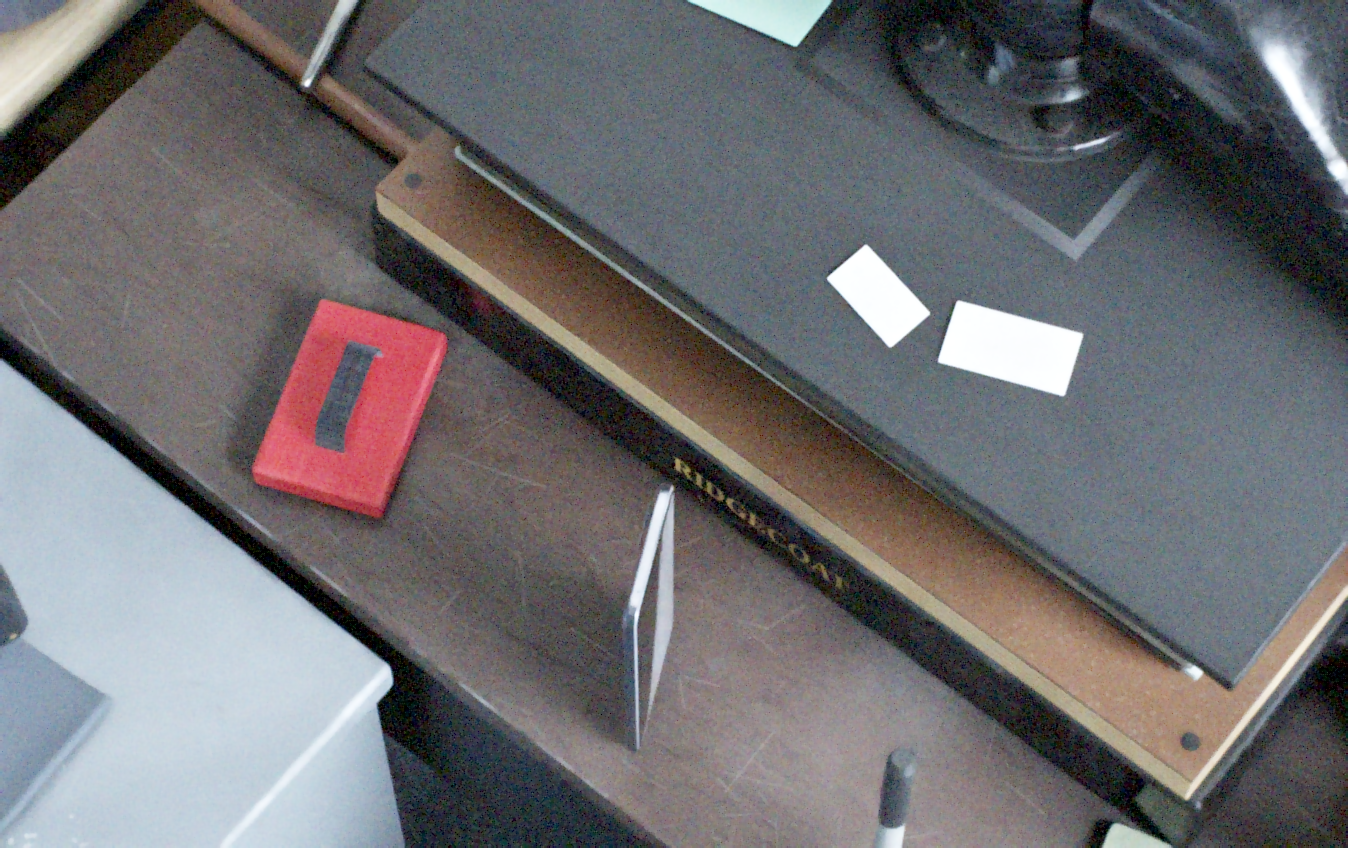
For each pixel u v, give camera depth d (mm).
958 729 1678
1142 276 1545
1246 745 1610
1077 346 1529
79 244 1805
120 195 1820
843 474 1648
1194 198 1564
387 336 1760
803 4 1608
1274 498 1512
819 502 1641
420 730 1883
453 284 1741
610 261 1698
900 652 1697
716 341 1682
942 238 1556
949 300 1547
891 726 1678
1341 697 1687
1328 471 1520
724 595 1711
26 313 1785
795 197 1572
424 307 1788
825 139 1579
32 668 1711
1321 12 1441
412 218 1719
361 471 1723
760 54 1598
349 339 1759
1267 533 1505
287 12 1876
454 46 1623
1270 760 1671
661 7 1622
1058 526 1508
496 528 1728
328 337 1760
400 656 1800
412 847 2472
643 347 1680
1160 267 1548
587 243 1702
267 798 1681
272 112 1845
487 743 1809
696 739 1674
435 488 1738
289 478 1722
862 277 1554
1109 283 1541
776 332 1554
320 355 1755
